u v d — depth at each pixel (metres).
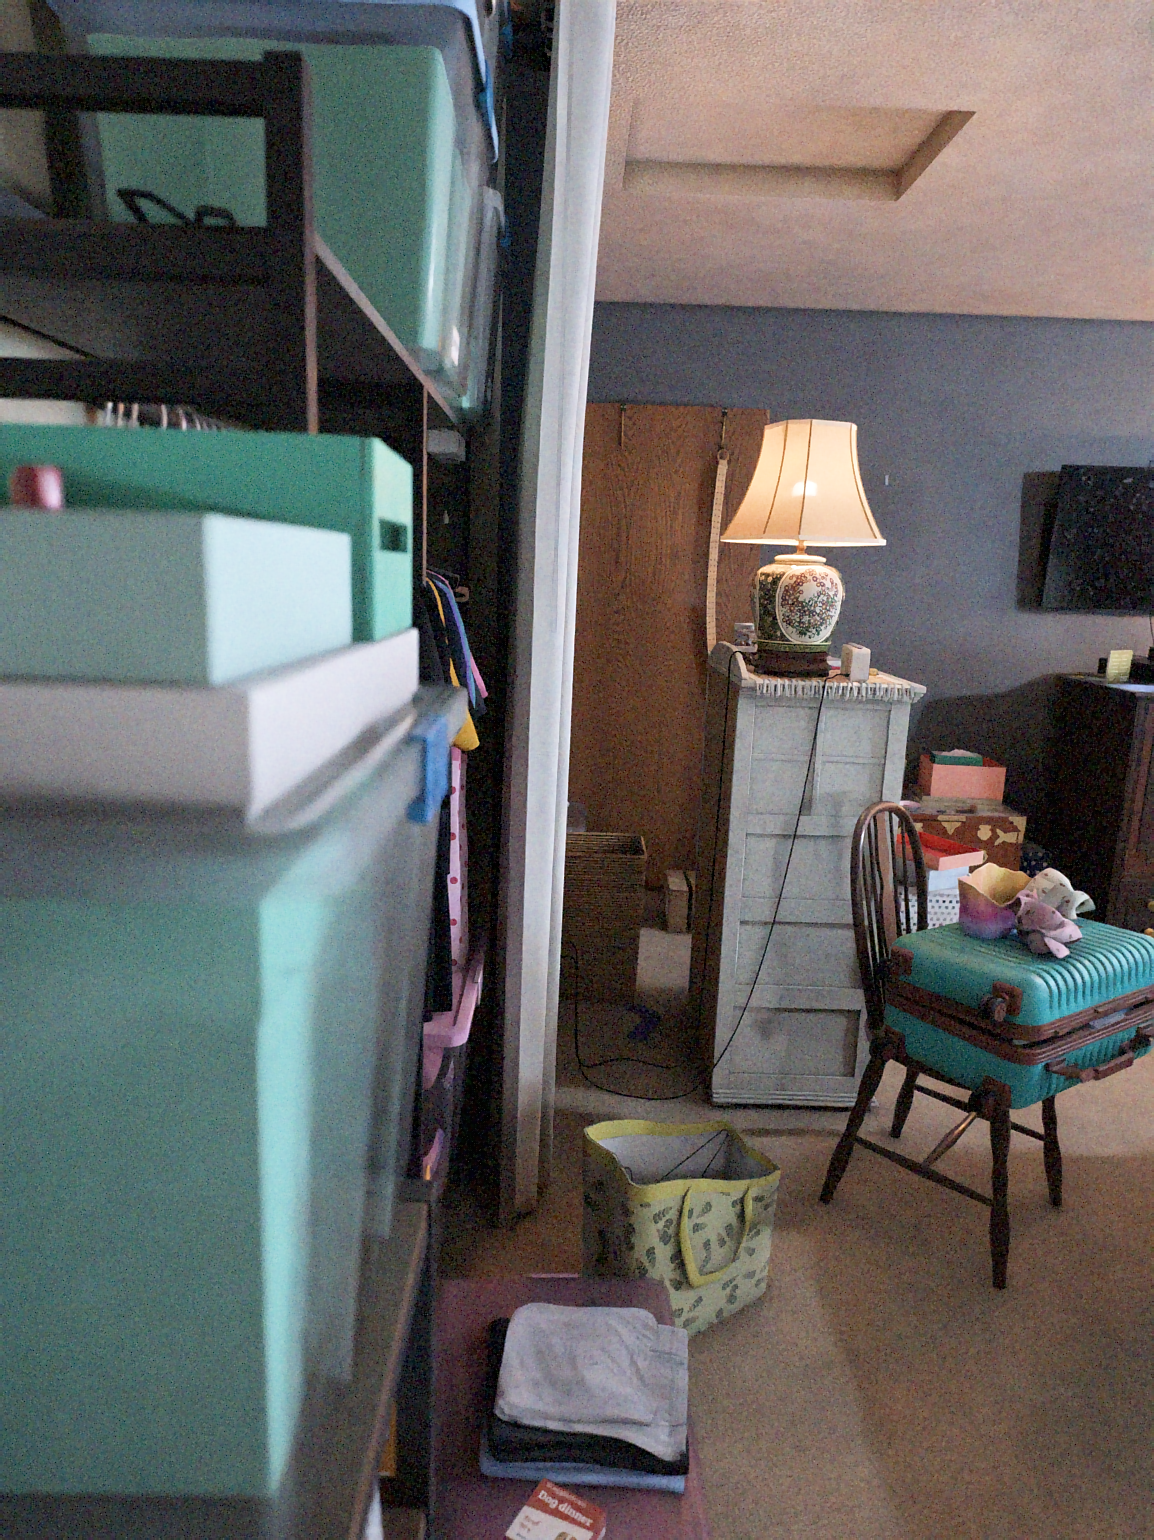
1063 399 4.056
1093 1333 1.860
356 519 0.574
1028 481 4.120
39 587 0.359
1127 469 3.994
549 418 1.811
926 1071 2.012
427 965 1.512
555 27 1.661
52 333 1.128
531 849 1.960
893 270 3.455
